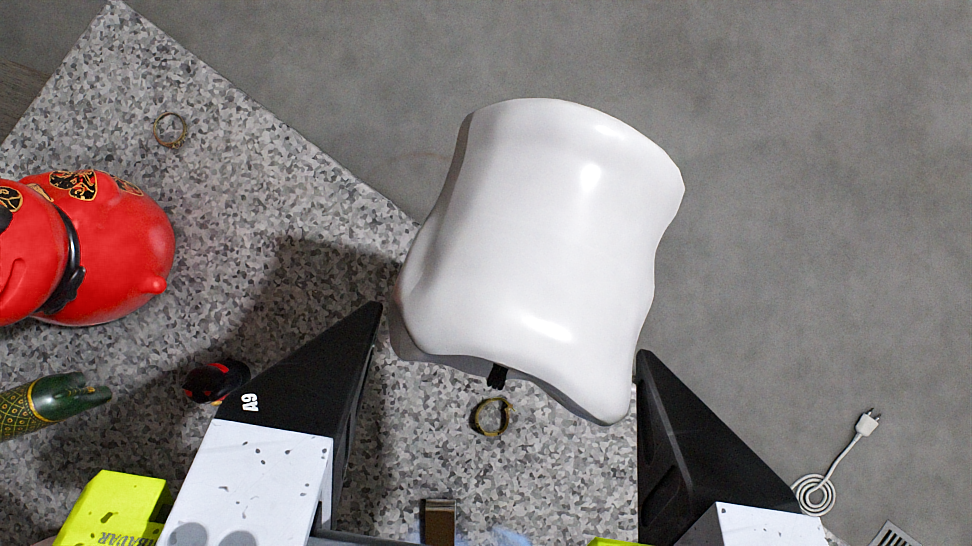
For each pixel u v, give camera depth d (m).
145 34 0.376
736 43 1.228
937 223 1.219
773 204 1.224
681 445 0.147
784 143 1.225
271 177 0.374
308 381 0.140
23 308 0.267
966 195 1.219
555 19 1.234
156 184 0.375
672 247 1.227
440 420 0.372
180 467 0.374
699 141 1.228
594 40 1.232
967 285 1.217
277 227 0.374
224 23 1.244
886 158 1.222
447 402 0.372
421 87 1.237
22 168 0.377
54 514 0.375
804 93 1.225
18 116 1.097
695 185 1.227
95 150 0.376
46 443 0.375
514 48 1.234
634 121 1.230
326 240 0.374
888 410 1.218
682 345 1.225
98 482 0.113
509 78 1.234
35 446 0.375
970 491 1.214
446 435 0.372
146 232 0.339
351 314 0.169
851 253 1.221
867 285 1.220
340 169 0.374
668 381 0.171
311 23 1.241
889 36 1.223
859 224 1.221
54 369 0.375
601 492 0.370
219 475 0.107
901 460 1.217
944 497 1.215
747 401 1.222
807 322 1.222
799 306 1.222
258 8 1.243
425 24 1.238
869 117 1.223
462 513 0.371
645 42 1.231
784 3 1.227
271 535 0.101
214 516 0.102
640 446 0.167
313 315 0.373
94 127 0.376
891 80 1.223
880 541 1.322
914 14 1.223
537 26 1.234
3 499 0.375
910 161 1.221
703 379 1.224
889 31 1.223
